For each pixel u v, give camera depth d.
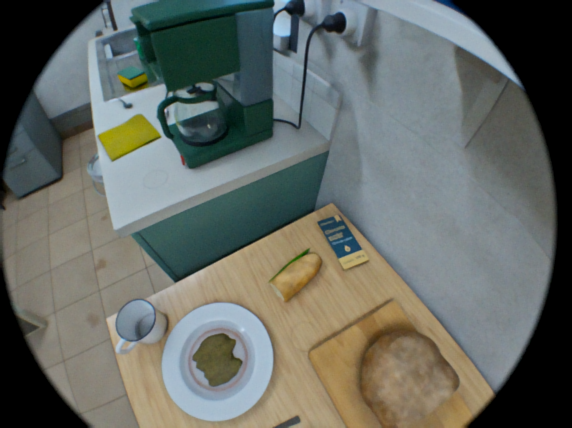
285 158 0.636
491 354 0.475
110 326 0.535
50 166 1.633
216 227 0.697
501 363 0.451
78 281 1.326
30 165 1.524
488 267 0.423
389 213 0.612
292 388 0.481
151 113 0.744
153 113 0.744
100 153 0.637
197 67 0.426
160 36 0.353
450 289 0.529
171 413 0.445
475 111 0.329
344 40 0.491
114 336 0.523
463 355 0.512
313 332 0.546
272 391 0.477
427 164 0.458
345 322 0.560
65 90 1.786
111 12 1.231
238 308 0.555
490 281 0.428
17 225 1.525
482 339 0.489
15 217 1.564
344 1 0.408
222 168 0.608
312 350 0.506
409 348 0.440
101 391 1.018
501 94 0.289
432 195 0.478
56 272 1.348
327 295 0.595
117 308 1.255
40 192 1.705
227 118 0.669
